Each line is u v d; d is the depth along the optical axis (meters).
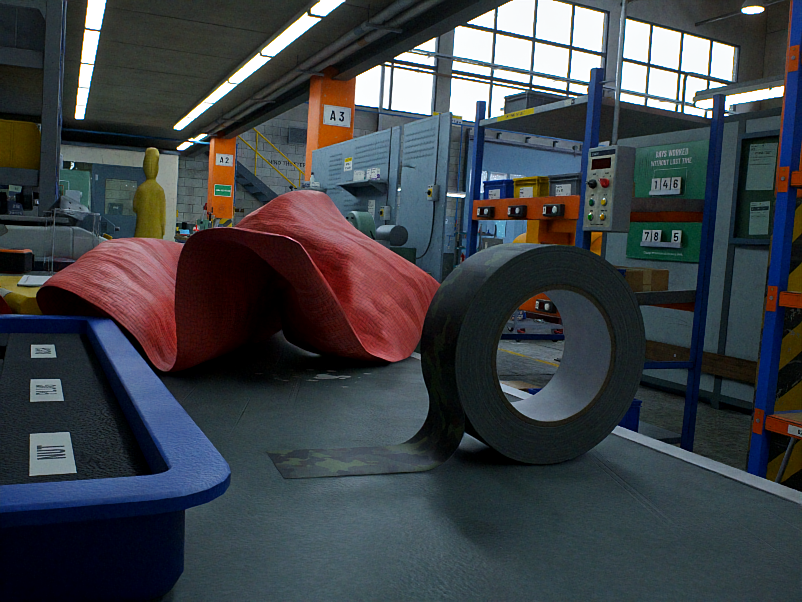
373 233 5.112
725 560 0.206
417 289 0.585
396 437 0.319
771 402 2.155
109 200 16.202
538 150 20.546
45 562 0.149
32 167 1.913
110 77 8.957
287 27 6.075
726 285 4.904
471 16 5.341
